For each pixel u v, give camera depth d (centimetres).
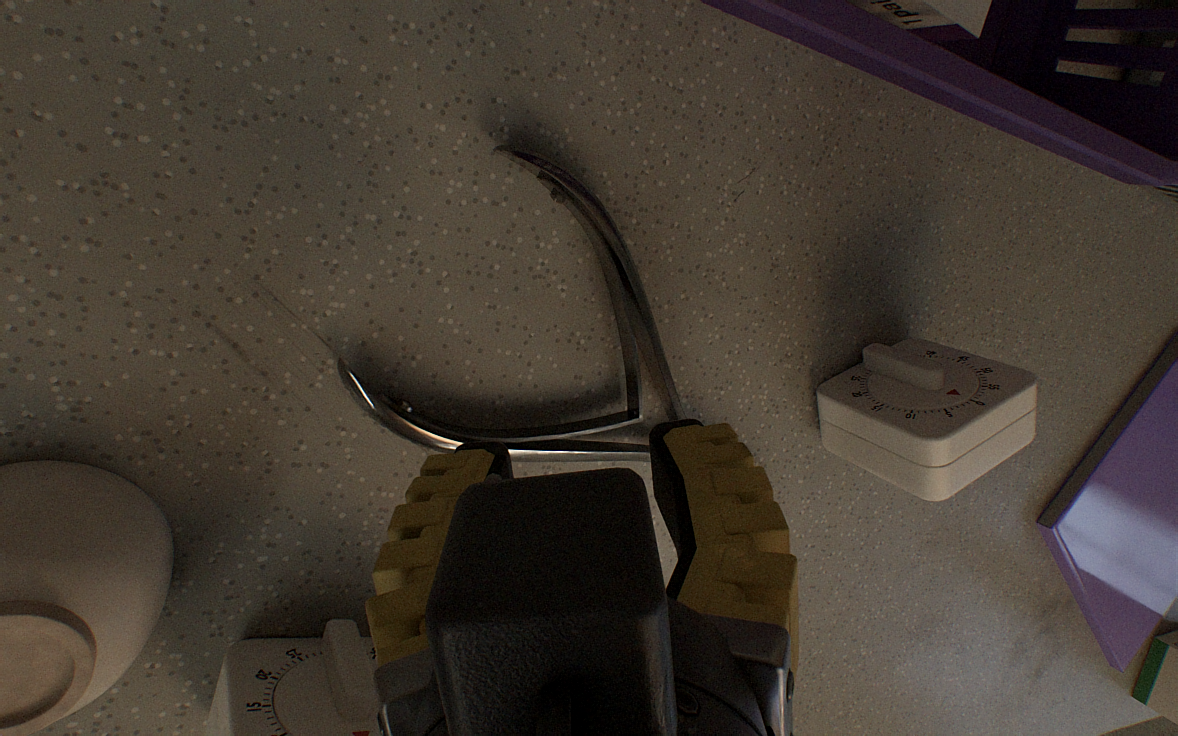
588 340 25.7
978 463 27.7
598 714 6.9
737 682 9.5
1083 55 30.6
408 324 22.4
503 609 6.6
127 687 21.3
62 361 18.4
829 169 28.9
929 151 31.3
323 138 19.9
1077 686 54.4
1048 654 50.4
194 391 20.0
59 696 16.2
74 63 17.0
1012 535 43.6
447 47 20.8
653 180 25.2
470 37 21.0
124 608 17.1
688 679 8.7
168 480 20.4
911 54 19.2
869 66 19.6
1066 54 31.1
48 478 17.9
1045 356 40.0
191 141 18.5
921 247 32.7
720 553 12.6
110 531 17.6
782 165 27.6
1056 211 36.9
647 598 6.6
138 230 18.4
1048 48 31.6
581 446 25.6
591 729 6.9
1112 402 45.1
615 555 7.0
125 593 17.2
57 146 17.2
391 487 23.6
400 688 10.1
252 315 20.2
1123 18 29.6
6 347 17.8
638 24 23.4
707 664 9.2
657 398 27.8
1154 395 45.3
